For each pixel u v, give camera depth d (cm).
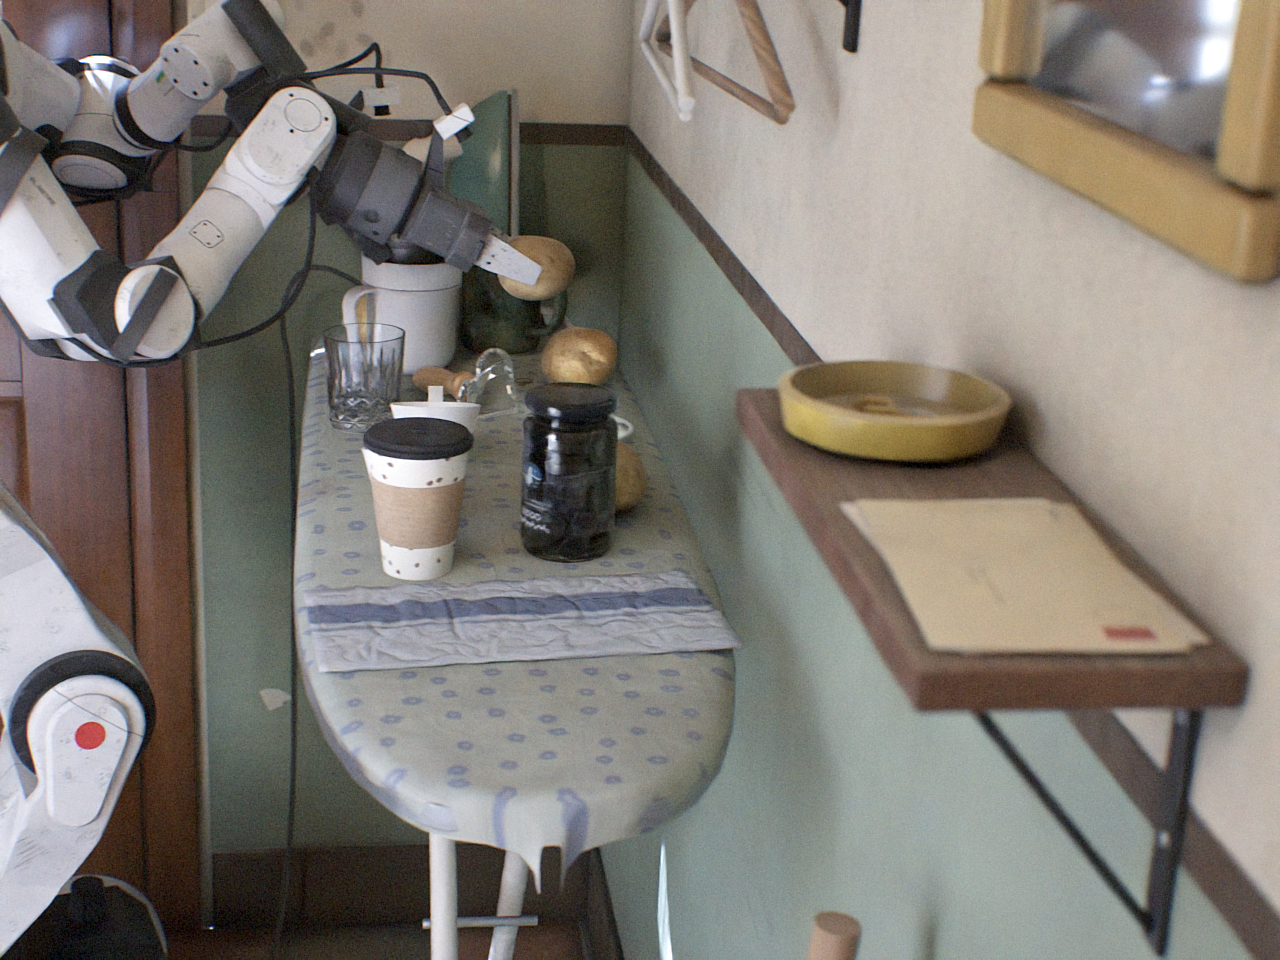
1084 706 71.1
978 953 103.3
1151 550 80.9
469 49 233.6
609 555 158.7
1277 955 69.6
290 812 252.6
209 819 261.5
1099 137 81.9
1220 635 74.4
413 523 149.6
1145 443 81.5
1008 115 92.4
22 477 243.9
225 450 245.5
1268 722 70.5
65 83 208.1
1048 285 92.9
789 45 148.8
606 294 245.3
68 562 247.7
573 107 237.4
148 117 204.7
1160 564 80.0
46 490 244.4
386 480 148.8
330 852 264.3
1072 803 89.7
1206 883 75.4
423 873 267.1
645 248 223.2
